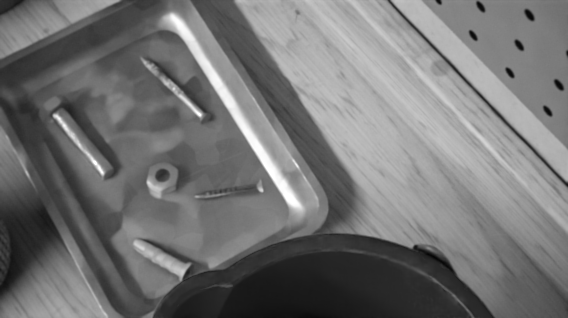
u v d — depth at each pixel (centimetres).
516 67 51.7
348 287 54.0
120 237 65.6
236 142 67.8
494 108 61.8
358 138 68.3
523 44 49.9
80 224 65.6
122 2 69.0
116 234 65.6
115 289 64.0
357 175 67.4
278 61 70.3
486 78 60.3
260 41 70.9
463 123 61.2
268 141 67.1
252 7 71.8
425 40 63.0
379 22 63.3
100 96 69.0
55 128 68.2
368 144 68.2
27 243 65.9
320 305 56.0
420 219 66.4
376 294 54.1
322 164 67.7
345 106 69.2
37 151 67.2
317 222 63.7
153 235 65.6
